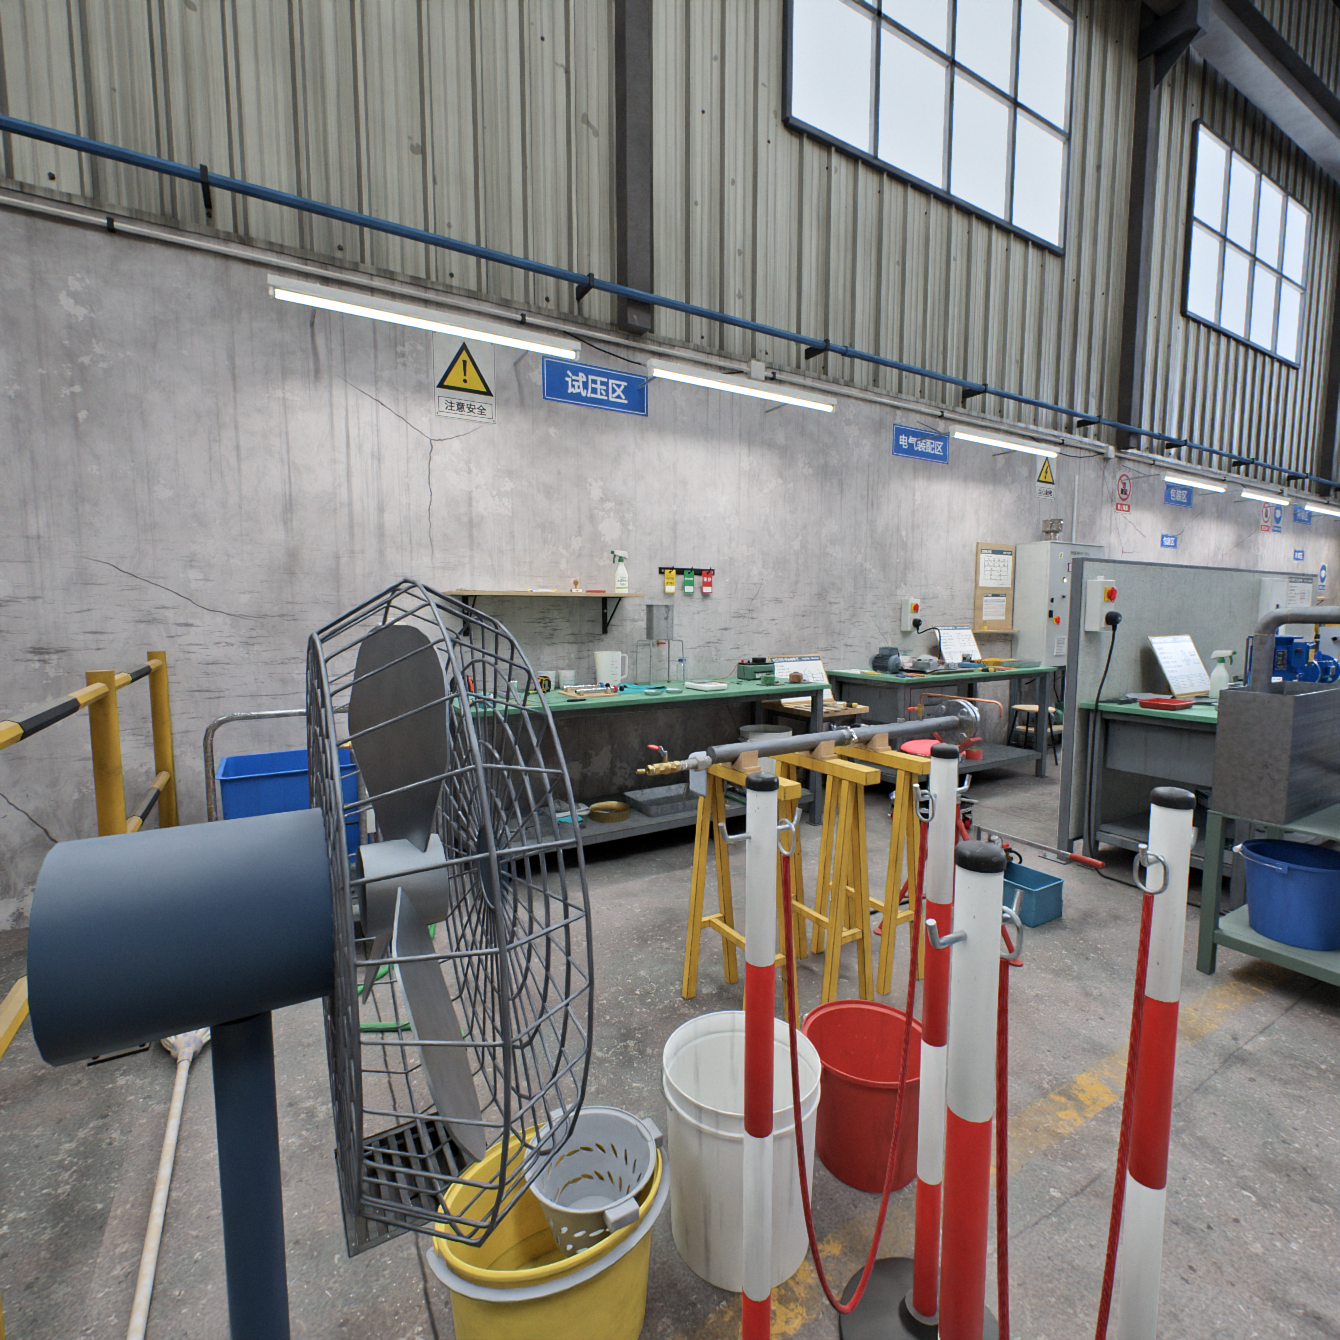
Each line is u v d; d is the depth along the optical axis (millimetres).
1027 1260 1248
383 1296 1184
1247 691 2280
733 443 4075
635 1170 1177
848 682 4508
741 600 4197
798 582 4424
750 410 4121
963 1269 598
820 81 4264
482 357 3278
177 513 2716
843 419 4516
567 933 357
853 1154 1390
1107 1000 2081
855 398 4557
